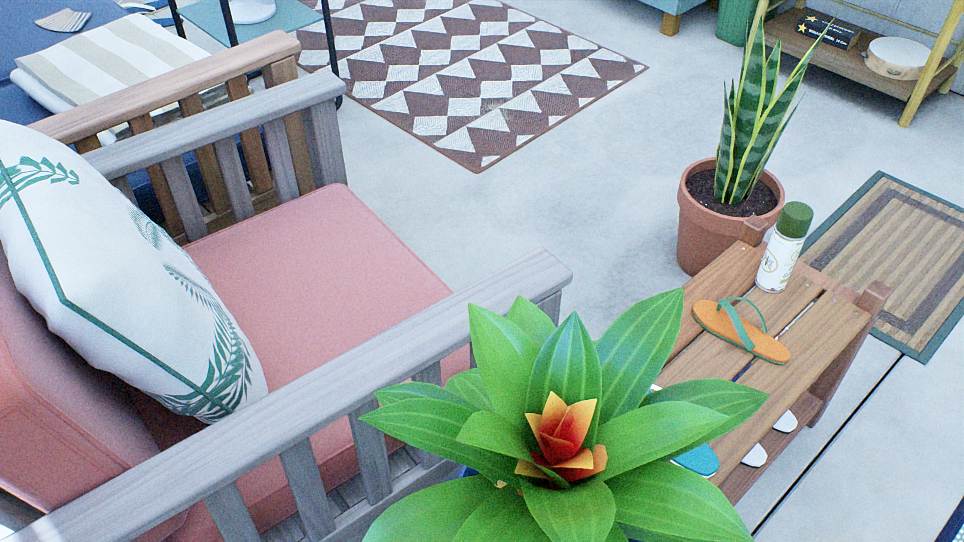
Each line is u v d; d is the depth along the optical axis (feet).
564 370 1.790
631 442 1.792
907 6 8.146
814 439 5.092
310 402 2.992
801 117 7.860
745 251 4.681
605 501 1.558
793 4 9.066
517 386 1.837
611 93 8.174
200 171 5.179
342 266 4.496
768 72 5.340
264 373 3.927
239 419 2.934
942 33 7.033
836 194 6.958
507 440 1.683
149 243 3.155
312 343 4.075
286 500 3.518
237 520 3.086
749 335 4.140
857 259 6.314
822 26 8.283
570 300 5.993
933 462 4.971
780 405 3.863
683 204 5.757
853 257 6.330
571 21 9.352
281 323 4.179
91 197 3.050
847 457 4.995
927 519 4.680
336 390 3.034
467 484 1.912
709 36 9.095
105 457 2.740
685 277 6.182
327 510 3.486
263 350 4.039
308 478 3.235
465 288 3.443
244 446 2.848
